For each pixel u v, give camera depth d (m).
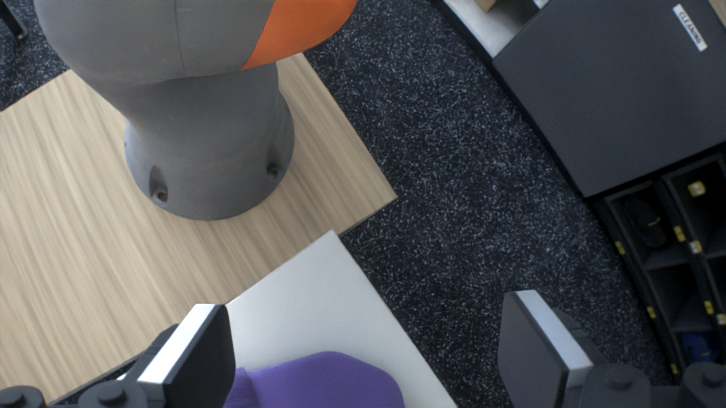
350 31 1.425
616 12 0.818
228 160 0.499
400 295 1.259
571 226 1.357
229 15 0.251
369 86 1.387
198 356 0.090
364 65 1.402
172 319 0.591
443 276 1.281
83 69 0.302
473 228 1.321
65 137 0.629
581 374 0.063
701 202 0.984
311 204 0.640
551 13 1.006
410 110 1.383
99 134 0.634
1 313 0.566
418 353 0.501
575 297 1.306
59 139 0.627
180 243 0.613
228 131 0.448
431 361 1.226
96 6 0.238
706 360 1.071
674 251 1.117
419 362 0.499
